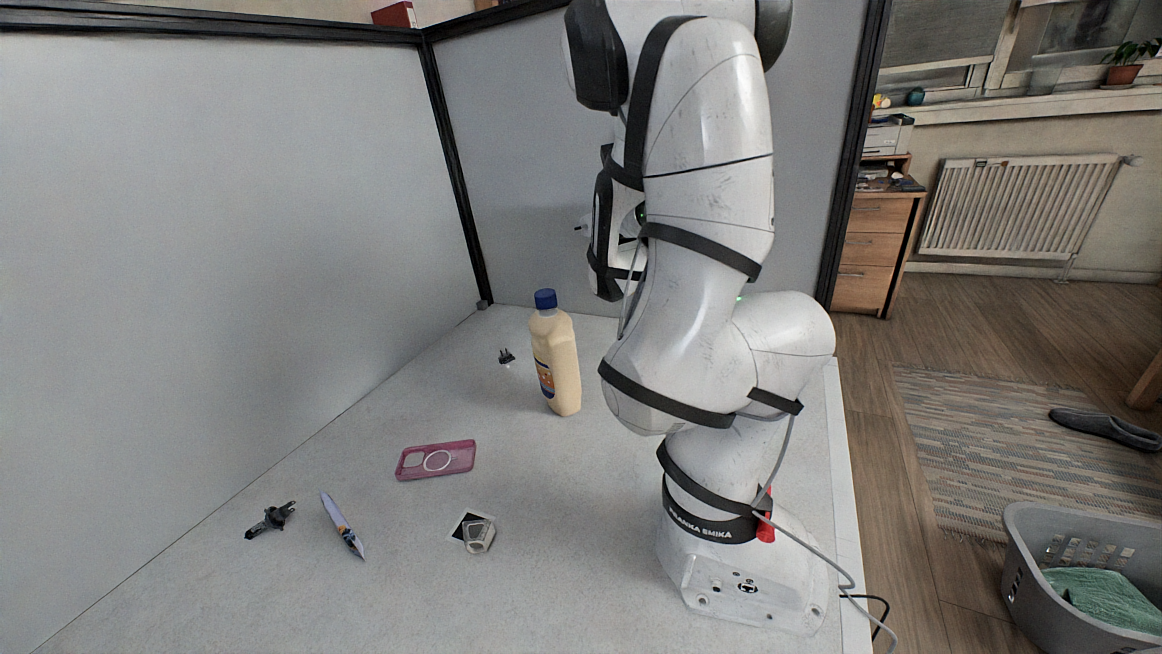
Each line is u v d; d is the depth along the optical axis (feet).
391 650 1.678
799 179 2.688
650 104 1.051
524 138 3.447
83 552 1.964
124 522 2.091
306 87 2.652
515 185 3.717
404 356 3.659
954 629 3.404
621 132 1.715
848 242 7.122
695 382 1.142
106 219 1.915
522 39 3.055
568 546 1.980
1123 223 7.237
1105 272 7.629
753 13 1.125
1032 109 6.987
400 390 3.336
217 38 2.206
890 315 7.677
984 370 6.060
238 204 2.393
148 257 2.065
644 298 1.254
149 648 1.796
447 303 4.073
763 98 1.000
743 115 0.972
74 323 1.860
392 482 2.483
